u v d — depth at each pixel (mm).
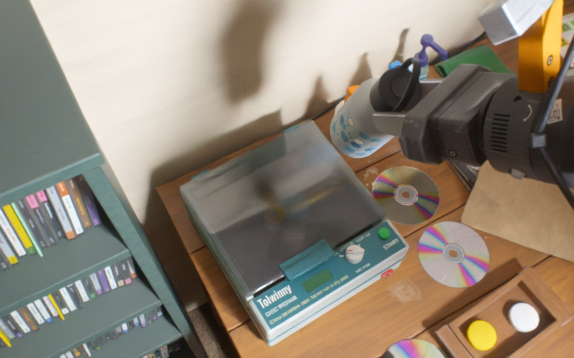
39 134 481
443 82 530
